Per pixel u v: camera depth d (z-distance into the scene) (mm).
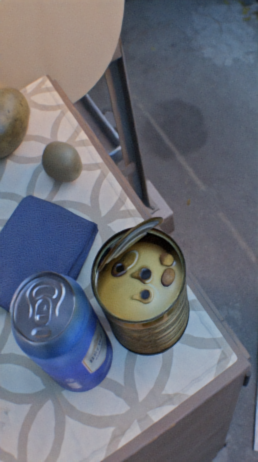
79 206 509
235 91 1713
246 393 1157
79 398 402
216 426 618
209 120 1648
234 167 1528
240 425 1117
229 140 1590
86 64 798
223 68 1787
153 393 398
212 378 400
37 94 615
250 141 1579
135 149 1181
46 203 498
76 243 468
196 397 394
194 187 1503
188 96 1722
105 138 1316
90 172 532
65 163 491
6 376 418
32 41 694
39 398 405
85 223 471
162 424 385
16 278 456
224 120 1641
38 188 529
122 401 397
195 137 1612
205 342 417
